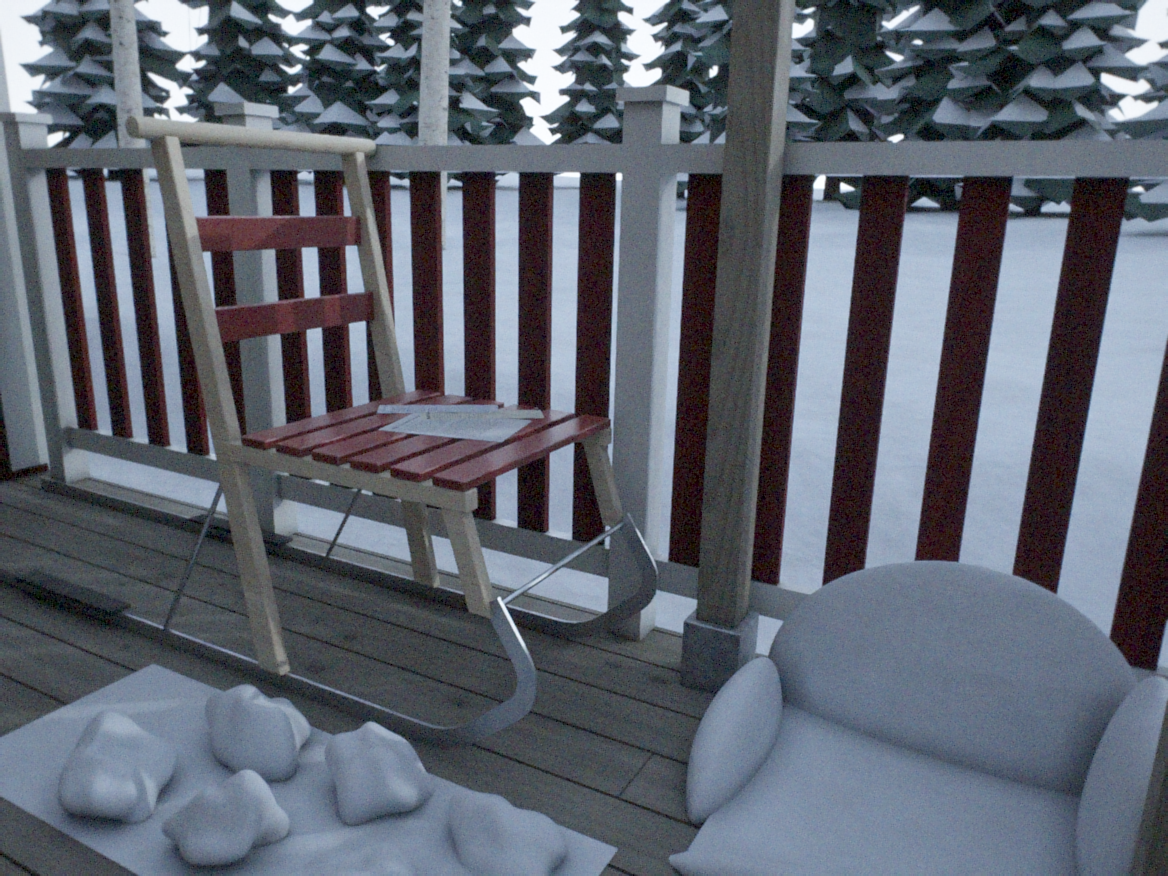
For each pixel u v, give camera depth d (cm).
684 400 154.1
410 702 144.3
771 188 129.7
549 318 164.6
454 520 120.2
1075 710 122.1
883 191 131.4
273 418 203.8
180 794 120.6
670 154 143.1
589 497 167.9
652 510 162.5
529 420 150.9
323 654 158.6
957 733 129.0
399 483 123.4
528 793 122.9
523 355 168.1
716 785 118.0
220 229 141.1
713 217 144.6
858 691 136.4
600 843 113.4
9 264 238.1
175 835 107.4
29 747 129.9
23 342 244.2
